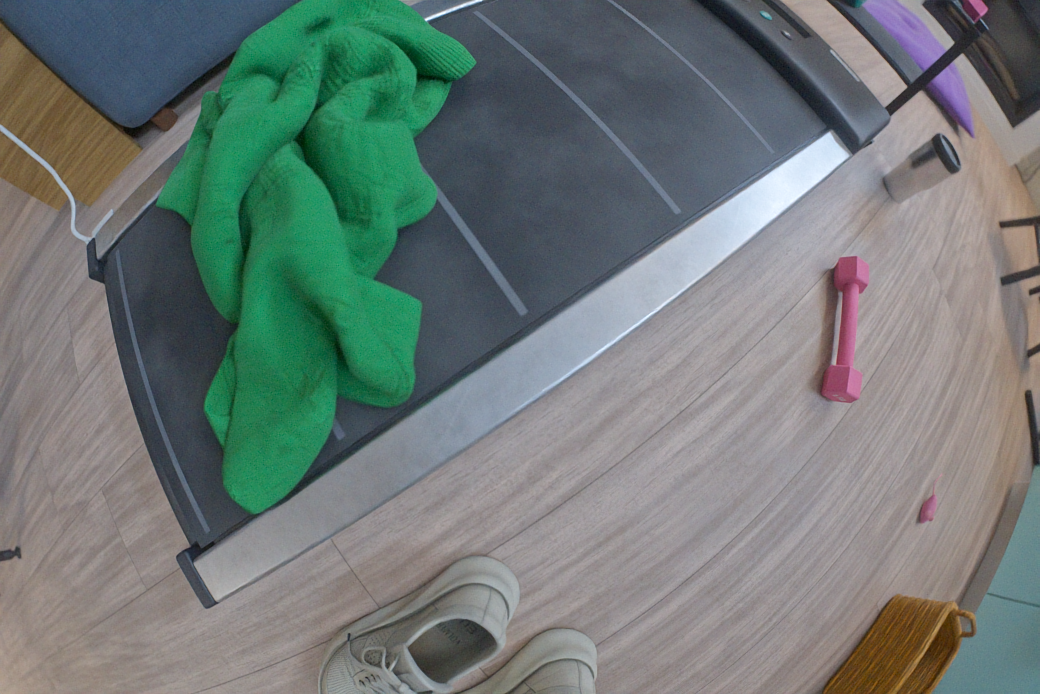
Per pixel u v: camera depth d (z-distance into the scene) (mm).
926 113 563
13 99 176
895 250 472
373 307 300
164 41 320
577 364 330
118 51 270
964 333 454
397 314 311
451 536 400
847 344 405
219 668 354
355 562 392
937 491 404
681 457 416
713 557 397
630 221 361
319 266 240
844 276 422
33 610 318
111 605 354
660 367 432
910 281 464
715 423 423
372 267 301
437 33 330
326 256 242
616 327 336
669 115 385
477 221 358
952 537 387
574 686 287
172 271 348
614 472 413
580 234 357
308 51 252
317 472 323
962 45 201
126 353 332
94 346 423
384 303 306
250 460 275
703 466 415
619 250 356
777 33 391
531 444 417
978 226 507
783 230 466
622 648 378
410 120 327
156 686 333
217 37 384
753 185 365
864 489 408
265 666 361
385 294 308
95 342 424
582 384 428
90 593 352
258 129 238
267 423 284
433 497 406
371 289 301
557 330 334
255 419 292
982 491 399
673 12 424
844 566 390
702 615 384
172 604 366
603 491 410
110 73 287
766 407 426
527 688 314
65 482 383
